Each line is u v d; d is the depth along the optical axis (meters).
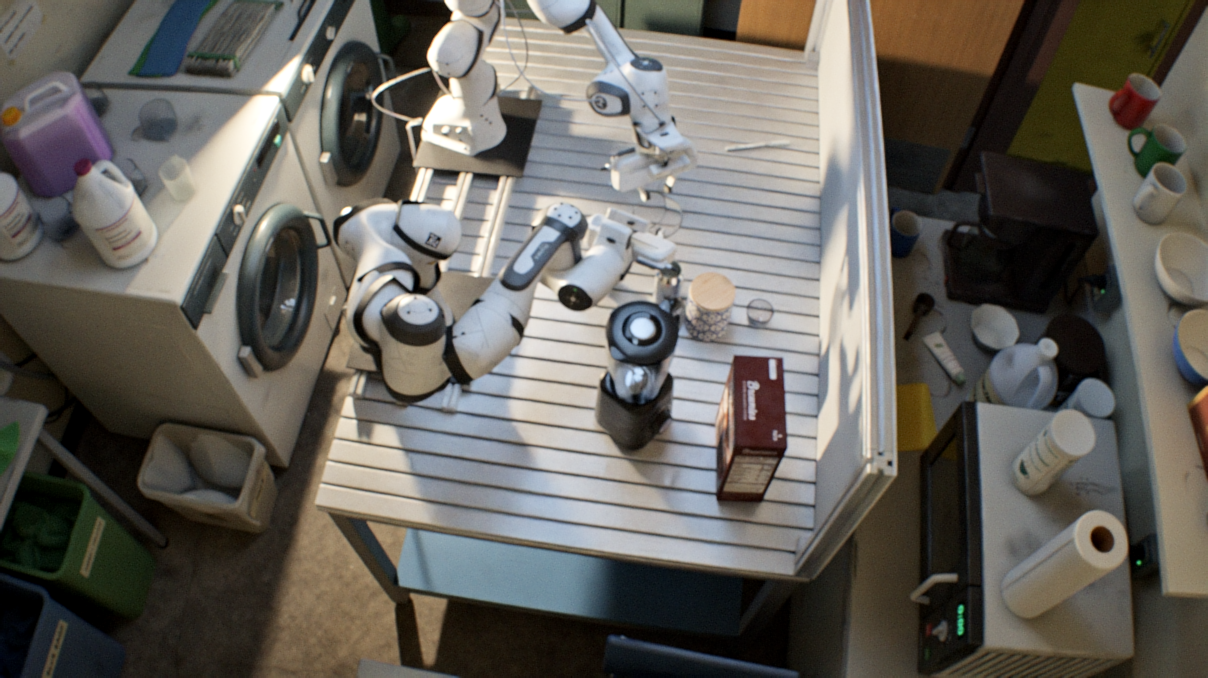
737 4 3.661
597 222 1.923
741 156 2.393
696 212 2.291
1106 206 1.524
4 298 2.099
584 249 2.227
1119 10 2.761
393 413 1.980
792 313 2.138
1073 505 1.519
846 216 1.938
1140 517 1.636
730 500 1.876
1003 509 1.518
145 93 2.330
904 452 1.883
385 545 2.688
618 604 2.370
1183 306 1.404
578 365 2.063
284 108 2.382
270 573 2.629
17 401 1.917
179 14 2.492
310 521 2.722
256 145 2.238
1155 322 1.385
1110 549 1.191
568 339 2.084
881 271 1.513
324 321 2.946
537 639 2.546
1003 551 1.476
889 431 1.355
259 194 2.312
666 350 1.644
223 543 2.674
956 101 3.013
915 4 2.710
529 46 2.616
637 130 1.870
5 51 2.157
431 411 1.984
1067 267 1.908
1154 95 1.583
